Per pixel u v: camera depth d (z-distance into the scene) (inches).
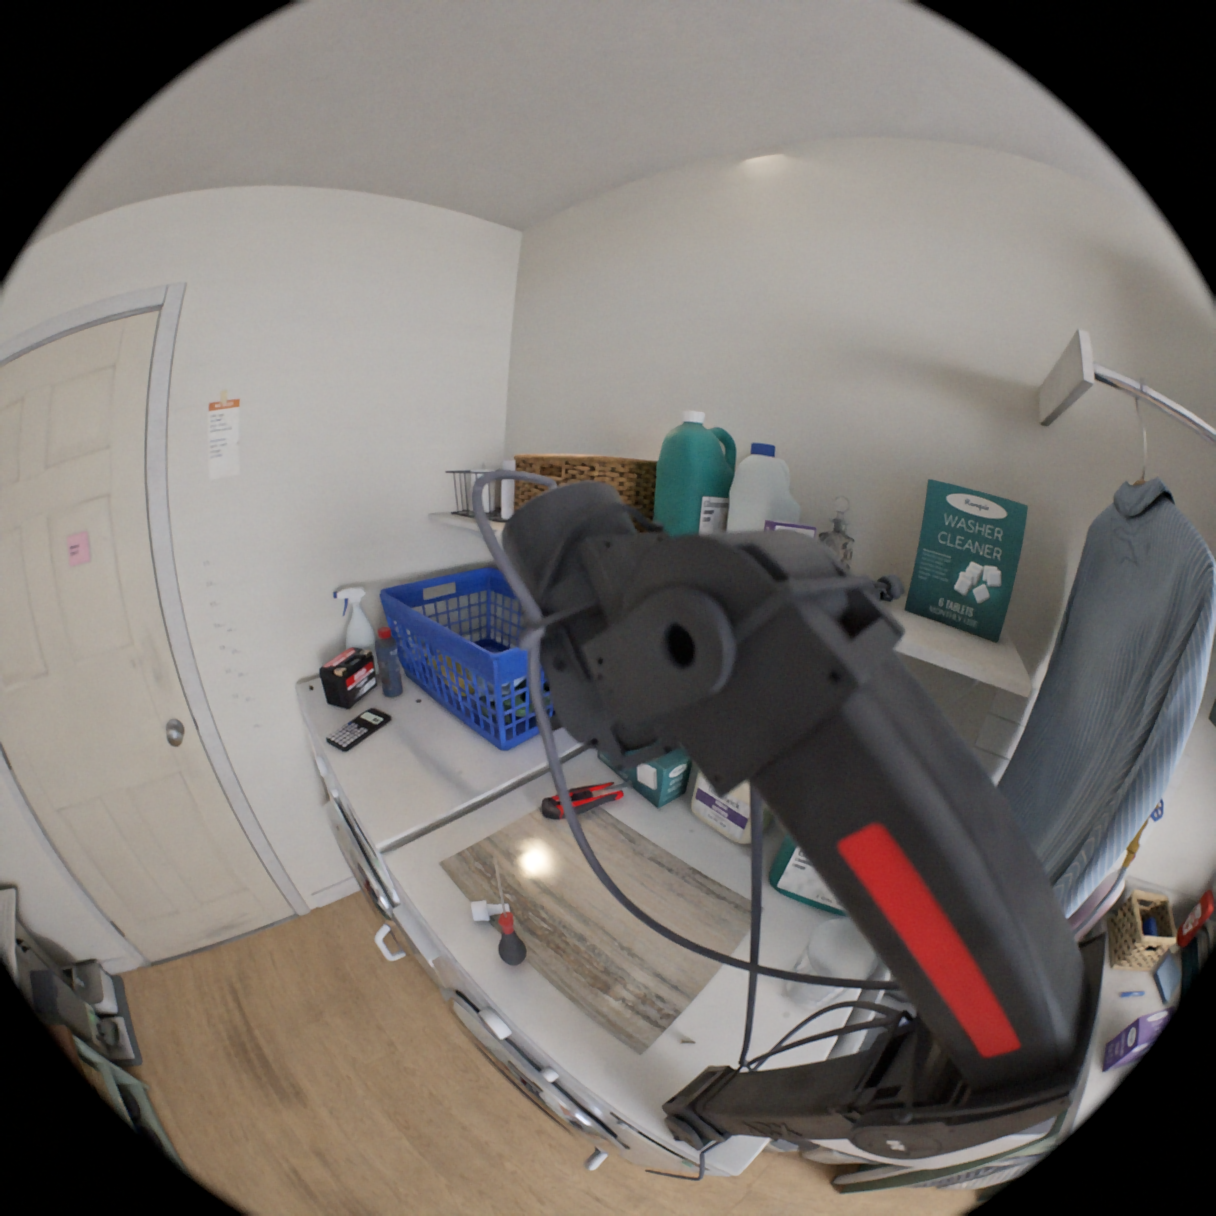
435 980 36.79
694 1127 7.12
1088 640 12.27
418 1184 12.20
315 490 38.28
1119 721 7.61
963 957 2.54
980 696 23.42
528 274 44.42
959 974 2.53
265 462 33.04
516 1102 27.00
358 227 28.78
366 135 16.68
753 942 7.64
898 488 25.34
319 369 33.77
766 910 20.88
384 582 47.82
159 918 26.07
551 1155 20.21
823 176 19.22
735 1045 12.94
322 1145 12.46
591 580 6.50
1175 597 4.67
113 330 13.39
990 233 12.50
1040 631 19.39
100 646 22.04
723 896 22.01
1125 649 8.25
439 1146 18.68
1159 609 5.82
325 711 36.49
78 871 15.95
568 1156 20.27
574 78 13.98
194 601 30.61
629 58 11.32
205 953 30.76
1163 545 5.63
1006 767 20.23
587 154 25.75
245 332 25.87
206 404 25.85
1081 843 7.55
